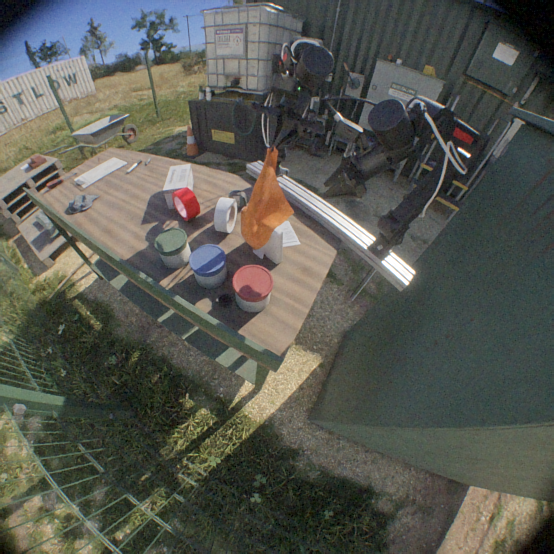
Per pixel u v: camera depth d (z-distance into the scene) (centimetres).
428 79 155.2
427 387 36.9
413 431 35.8
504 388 19.3
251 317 54.3
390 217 53.0
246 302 50.7
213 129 255.9
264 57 174.7
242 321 53.6
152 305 128.0
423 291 59.1
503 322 24.3
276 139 39.0
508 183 30.6
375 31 163.2
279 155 74.0
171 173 75.4
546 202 19.9
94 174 93.8
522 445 17.4
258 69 186.2
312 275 62.5
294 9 175.2
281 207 53.2
